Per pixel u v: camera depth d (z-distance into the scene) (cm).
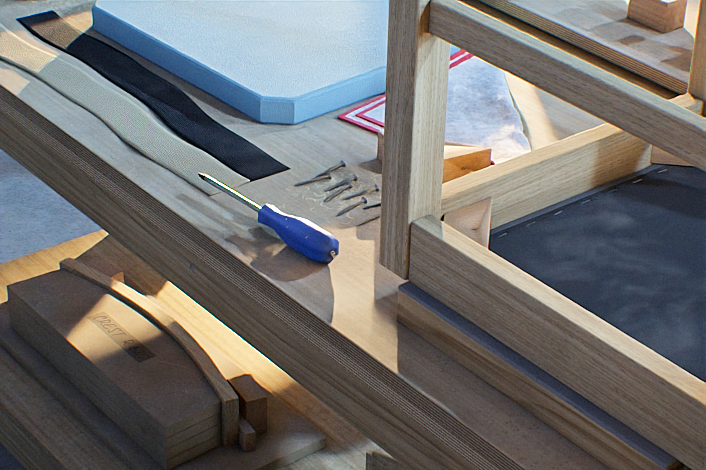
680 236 148.1
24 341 242.5
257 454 220.6
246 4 196.8
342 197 162.7
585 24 196.7
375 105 179.6
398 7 131.8
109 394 224.4
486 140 173.0
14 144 192.9
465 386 135.3
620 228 149.1
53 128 175.7
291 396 235.2
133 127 174.7
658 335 134.1
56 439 225.3
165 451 215.4
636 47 191.1
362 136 174.3
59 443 224.6
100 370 224.4
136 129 174.3
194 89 183.4
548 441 129.2
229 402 218.2
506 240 146.8
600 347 124.8
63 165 183.8
